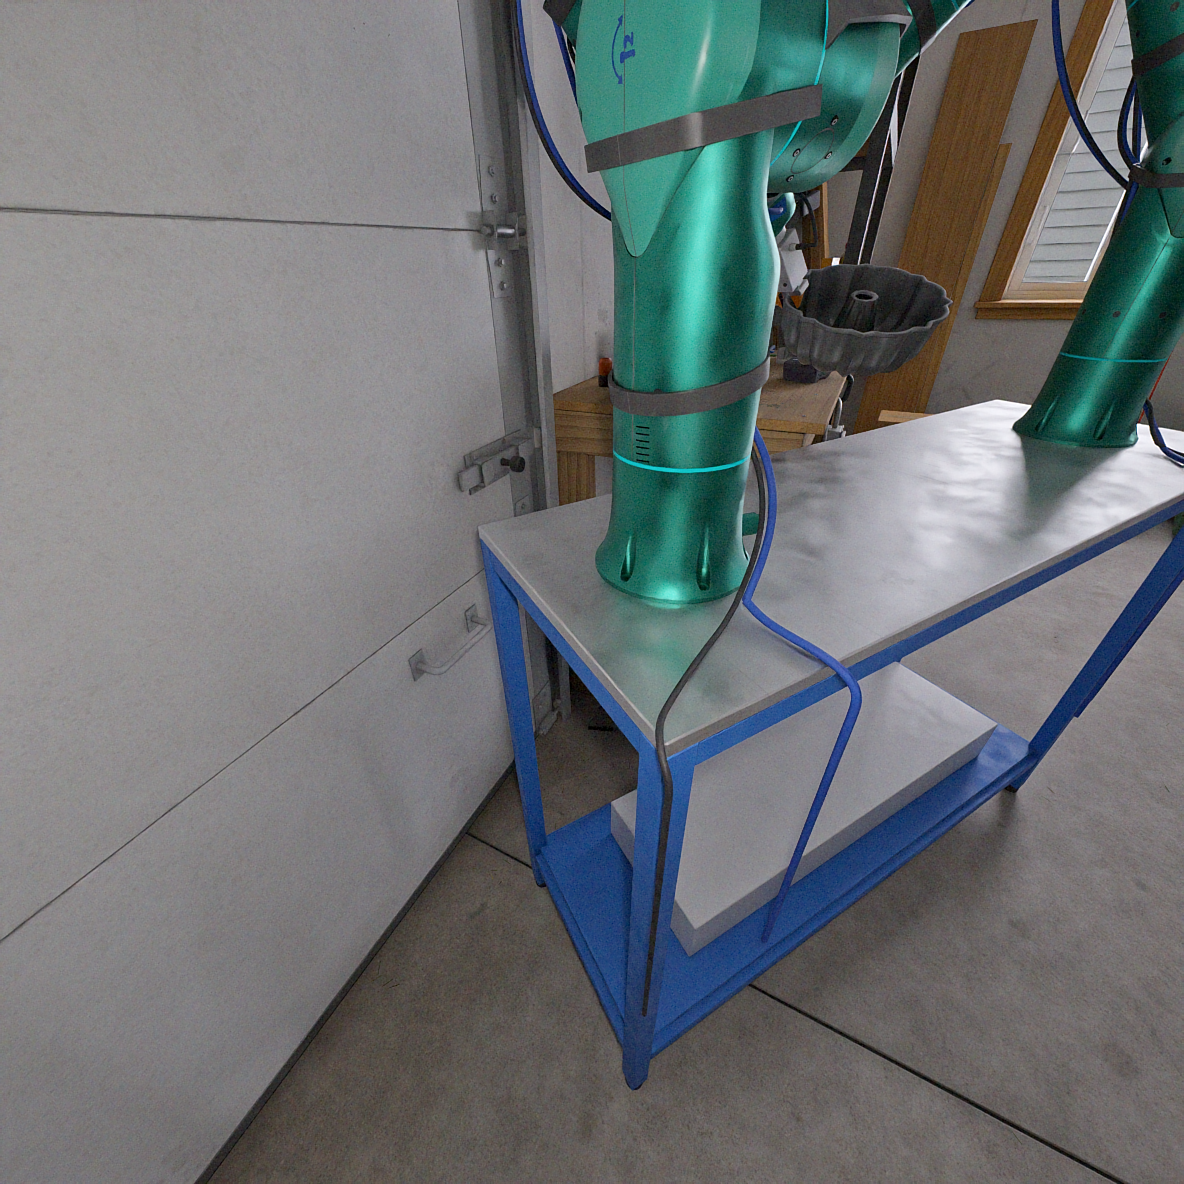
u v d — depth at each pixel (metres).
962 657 1.612
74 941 0.499
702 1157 0.734
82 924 0.502
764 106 0.288
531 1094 0.796
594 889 0.909
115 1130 0.581
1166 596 0.722
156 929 0.569
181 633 0.518
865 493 0.655
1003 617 1.778
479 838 1.157
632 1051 0.691
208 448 0.499
